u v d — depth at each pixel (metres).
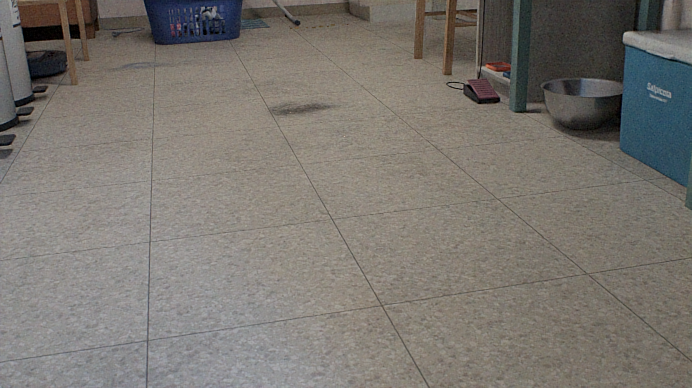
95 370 1.119
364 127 2.326
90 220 1.682
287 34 4.161
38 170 2.034
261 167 1.993
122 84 3.057
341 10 4.954
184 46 3.900
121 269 1.441
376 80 2.960
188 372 1.108
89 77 3.220
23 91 2.760
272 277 1.389
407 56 3.420
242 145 2.189
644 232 1.521
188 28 3.954
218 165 2.021
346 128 2.322
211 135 2.299
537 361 1.104
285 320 1.241
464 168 1.931
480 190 1.778
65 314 1.282
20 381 1.097
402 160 2.009
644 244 1.467
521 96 2.418
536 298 1.281
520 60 2.373
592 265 1.390
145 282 1.386
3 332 1.231
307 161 2.028
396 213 1.661
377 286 1.342
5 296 1.351
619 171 1.871
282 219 1.650
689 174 1.610
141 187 1.877
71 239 1.585
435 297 1.297
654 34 1.879
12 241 1.585
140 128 2.405
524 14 2.321
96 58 3.659
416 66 3.197
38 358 1.155
